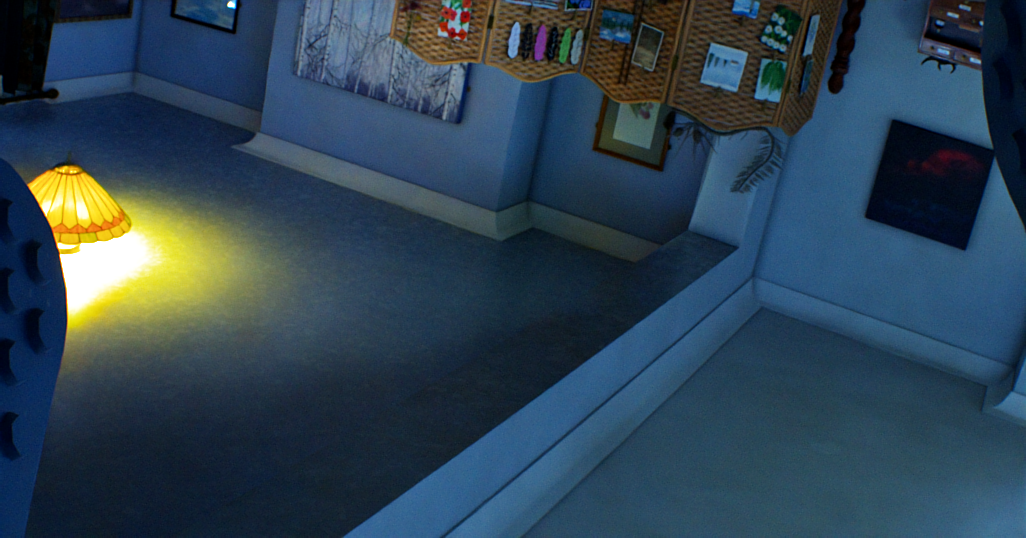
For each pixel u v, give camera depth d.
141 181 4.682
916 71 4.257
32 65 5.270
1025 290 4.231
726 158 4.295
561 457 3.046
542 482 2.929
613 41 4.131
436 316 3.932
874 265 4.505
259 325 3.581
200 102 5.941
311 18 5.095
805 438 3.556
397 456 2.376
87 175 3.782
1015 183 0.067
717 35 3.938
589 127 4.965
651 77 4.053
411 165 5.058
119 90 6.006
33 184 3.716
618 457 3.211
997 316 4.306
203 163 5.082
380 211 4.910
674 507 3.000
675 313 3.751
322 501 2.157
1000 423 3.969
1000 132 0.068
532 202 5.168
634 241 4.969
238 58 5.790
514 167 4.935
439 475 2.377
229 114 5.854
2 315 0.068
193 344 3.360
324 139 5.250
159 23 5.997
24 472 0.068
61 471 2.583
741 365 4.038
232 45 5.791
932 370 4.362
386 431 2.469
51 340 0.073
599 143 4.953
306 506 2.130
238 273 3.949
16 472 0.067
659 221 4.908
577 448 3.131
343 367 3.419
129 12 5.918
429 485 2.347
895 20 4.252
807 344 4.371
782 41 3.930
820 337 4.475
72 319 3.347
